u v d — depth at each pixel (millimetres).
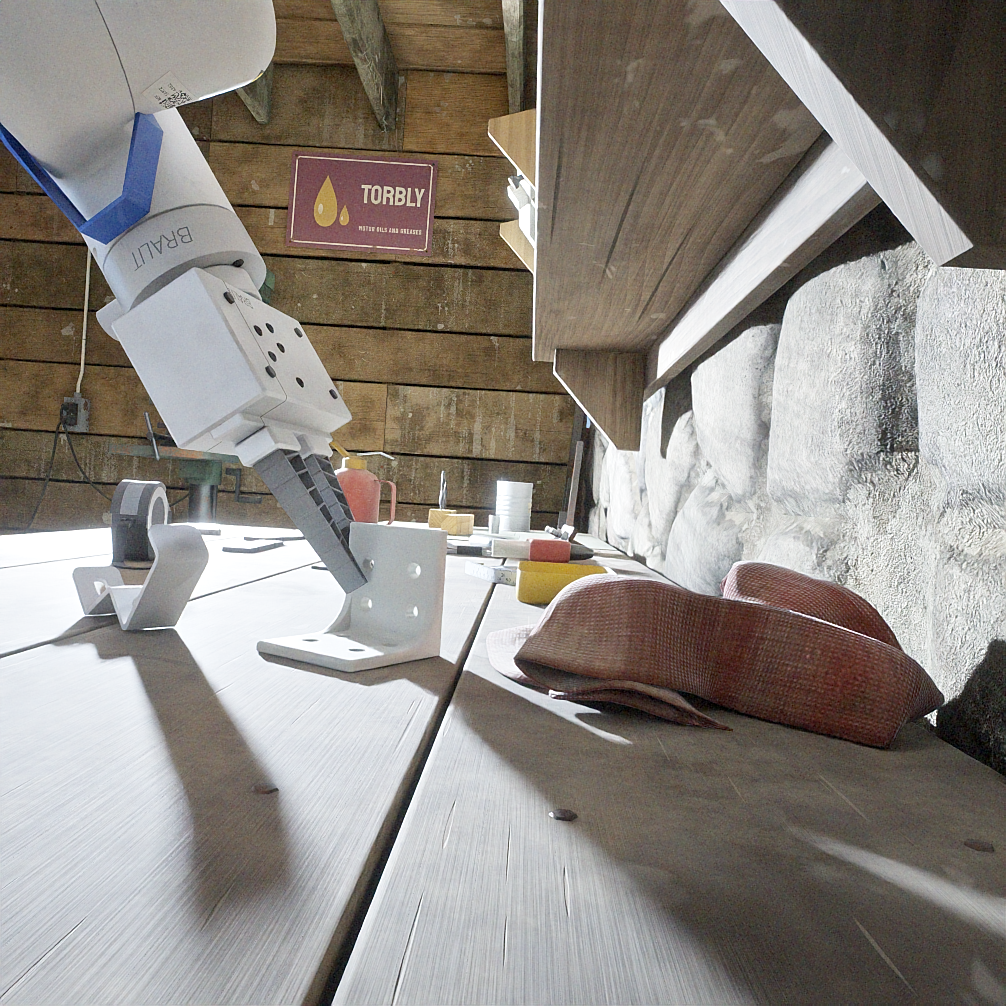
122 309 426
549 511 2614
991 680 309
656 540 1185
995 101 214
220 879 162
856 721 292
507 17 1958
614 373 1094
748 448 687
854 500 484
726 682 329
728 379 738
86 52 348
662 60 373
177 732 253
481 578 783
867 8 215
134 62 360
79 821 184
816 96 228
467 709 302
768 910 164
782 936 154
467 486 2616
